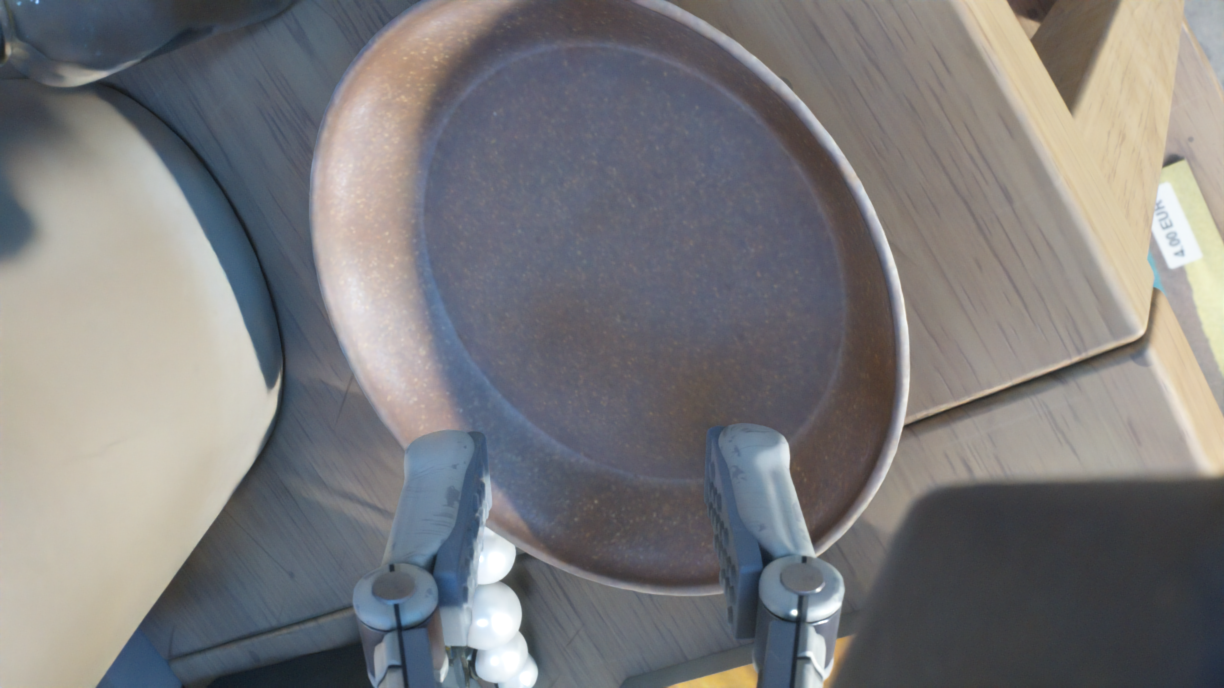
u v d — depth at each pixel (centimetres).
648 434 26.9
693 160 22.9
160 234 28.2
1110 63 36.2
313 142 28.8
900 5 19.8
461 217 26.8
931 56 19.9
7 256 23.7
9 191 24.8
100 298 25.6
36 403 23.1
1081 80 32.8
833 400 23.6
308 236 30.5
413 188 26.9
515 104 24.5
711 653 30.0
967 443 23.1
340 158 25.7
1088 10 45.1
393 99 24.9
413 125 25.6
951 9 19.3
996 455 22.9
